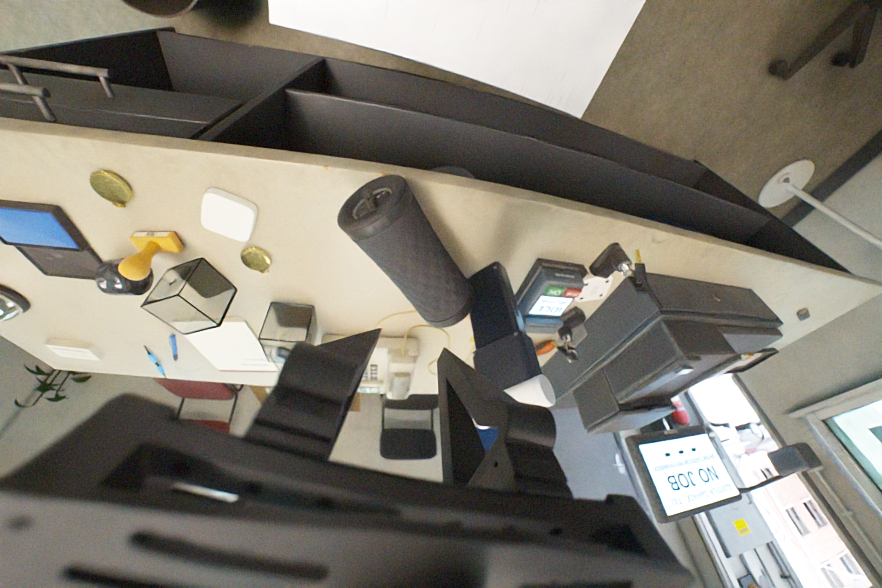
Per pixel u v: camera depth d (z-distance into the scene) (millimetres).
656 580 58
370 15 330
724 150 1309
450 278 385
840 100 1132
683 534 2044
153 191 315
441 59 377
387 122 672
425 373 729
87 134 266
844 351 1359
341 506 58
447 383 142
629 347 506
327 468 60
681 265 518
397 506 59
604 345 559
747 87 1085
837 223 1430
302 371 76
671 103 1131
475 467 114
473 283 469
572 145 1159
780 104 1142
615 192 873
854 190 1362
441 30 350
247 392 2080
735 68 1028
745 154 1331
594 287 520
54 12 711
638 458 582
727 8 876
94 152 271
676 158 1226
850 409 1314
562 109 440
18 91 272
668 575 58
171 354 582
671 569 59
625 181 846
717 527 2026
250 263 405
